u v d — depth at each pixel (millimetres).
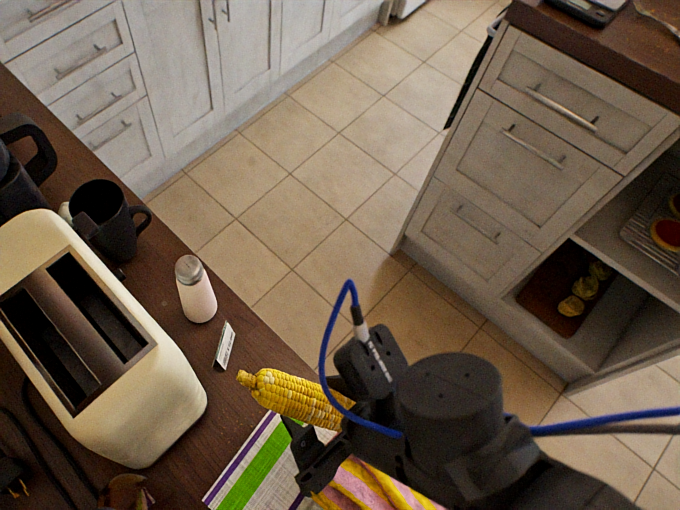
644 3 850
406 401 231
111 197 572
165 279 610
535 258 1213
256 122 2015
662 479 1366
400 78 2124
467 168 1201
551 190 1061
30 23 1064
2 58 1062
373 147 1944
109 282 386
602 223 1122
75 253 398
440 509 441
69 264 411
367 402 298
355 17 2038
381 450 299
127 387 347
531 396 1478
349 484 446
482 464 214
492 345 1554
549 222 1112
